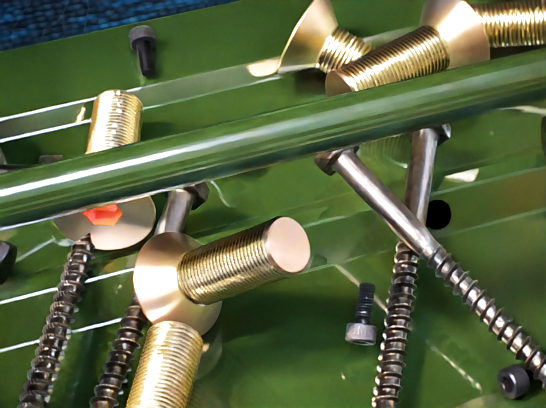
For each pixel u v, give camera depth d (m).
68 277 0.396
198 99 0.462
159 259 0.387
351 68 0.421
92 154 0.319
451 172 0.441
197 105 0.461
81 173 0.315
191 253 0.384
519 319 0.410
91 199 0.316
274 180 0.443
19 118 0.450
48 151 0.447
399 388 0.383
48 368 0.377
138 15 0.626
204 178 0.324
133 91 0.458
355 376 0.397
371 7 0.483
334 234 0.419
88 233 0.408
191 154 0.320
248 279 0.367
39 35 0.617
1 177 0.314
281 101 0.463
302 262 0.363
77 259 0.399
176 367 0.373
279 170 0.446
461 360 0.401
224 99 0.462
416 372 0.398
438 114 0.334
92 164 0.316
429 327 0.407
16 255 0.404
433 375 0.398
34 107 0.452
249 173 0.445
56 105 0.453
